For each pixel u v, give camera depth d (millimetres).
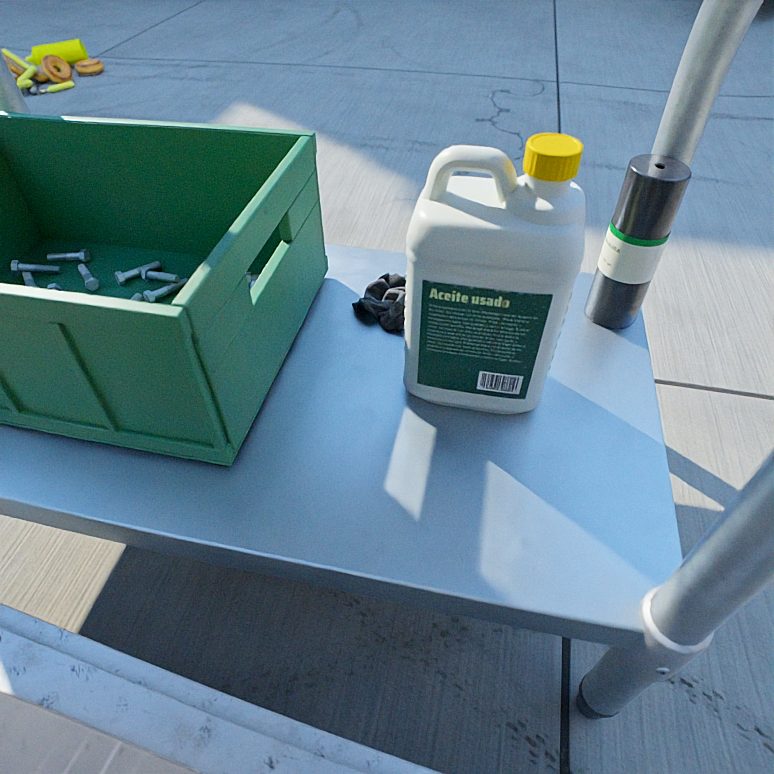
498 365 465
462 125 1547
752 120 1580
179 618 606
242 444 495
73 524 461
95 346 400
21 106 663
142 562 652
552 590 399
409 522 439
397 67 1912
